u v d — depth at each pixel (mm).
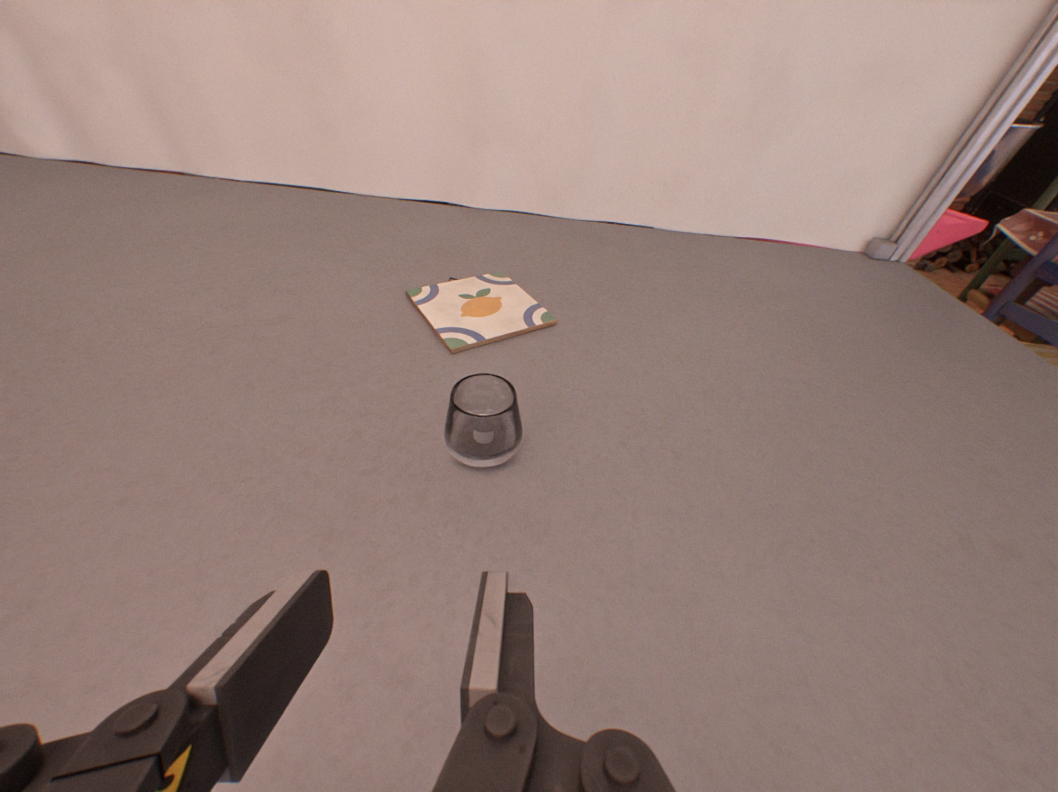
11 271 436
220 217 590
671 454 316
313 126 656
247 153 692
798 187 654
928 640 227
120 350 355
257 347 373
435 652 204
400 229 611
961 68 532
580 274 544
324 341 388
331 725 180
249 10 565
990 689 211
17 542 227
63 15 586
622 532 262
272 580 223
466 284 481
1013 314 1076
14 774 57
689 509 279
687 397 369
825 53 539
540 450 308
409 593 224
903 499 301
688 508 280
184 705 66
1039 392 422
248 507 254
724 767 180
